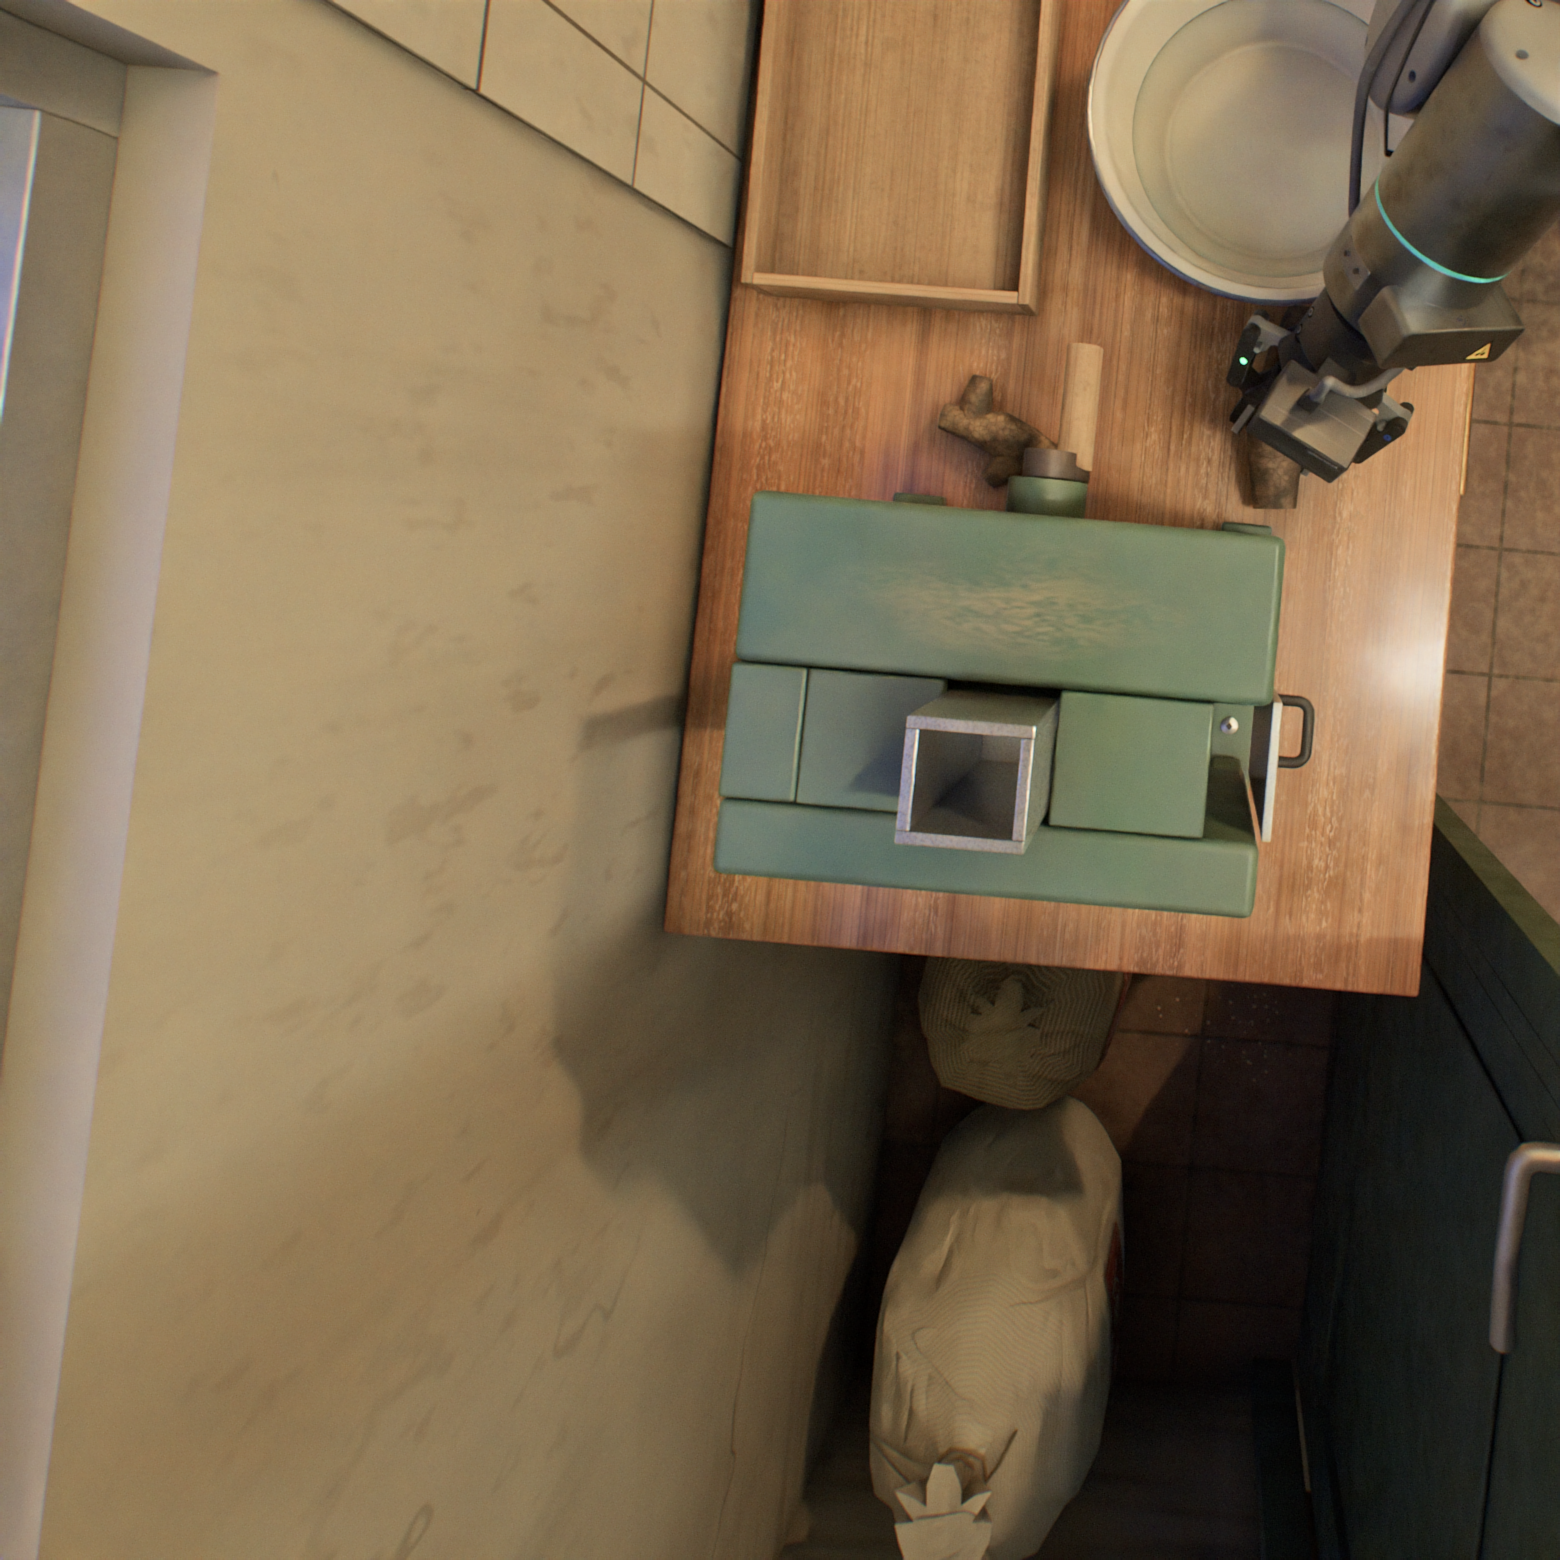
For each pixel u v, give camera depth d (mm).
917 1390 1161
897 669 546
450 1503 648
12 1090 407
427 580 559
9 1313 404
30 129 389
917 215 849
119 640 413
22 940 409
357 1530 571
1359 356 684
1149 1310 1630
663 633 812
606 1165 799
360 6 475
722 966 976
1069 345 750
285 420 465
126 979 416
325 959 514
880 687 545
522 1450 721
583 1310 785
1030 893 543
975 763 612
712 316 844
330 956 517
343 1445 555
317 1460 538
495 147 580
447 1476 643
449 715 585
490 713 619
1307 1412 1487
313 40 461
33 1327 404
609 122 670
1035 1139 1446
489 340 589
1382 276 623
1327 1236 1505
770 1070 1123
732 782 542
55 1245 405
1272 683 550
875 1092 1557
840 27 853
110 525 414
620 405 725
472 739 605
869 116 851
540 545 651
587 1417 805
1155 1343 1628
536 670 659
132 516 414
